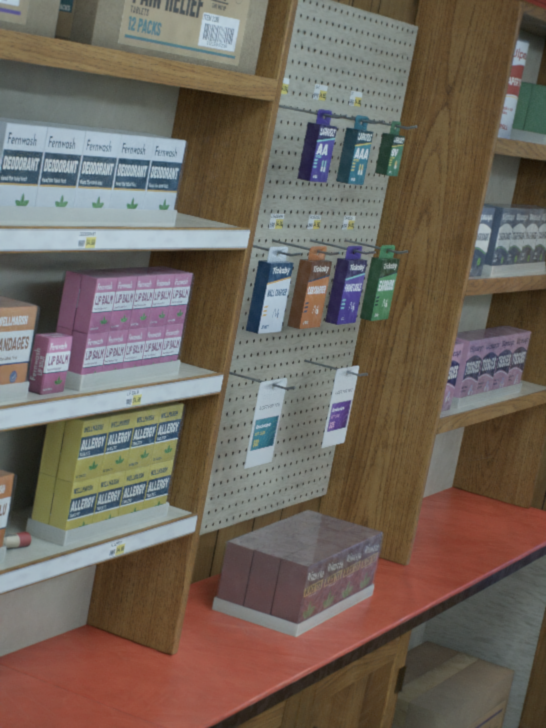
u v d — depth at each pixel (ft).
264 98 7.955
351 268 9.769
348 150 9.427
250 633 9.097
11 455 7.733
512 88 11.112
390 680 10.137
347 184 10.240
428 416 10.839
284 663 8.729
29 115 7.219
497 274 11.415
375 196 10.665
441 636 13.738
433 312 10.775
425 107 10.704
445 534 12.004
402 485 10.952
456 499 13.149
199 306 8.308
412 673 12.739
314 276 9.340
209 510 9.633
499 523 12.632
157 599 8.532
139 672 8.215
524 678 13.442
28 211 6.579
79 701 7.710
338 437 10.312
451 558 11.391
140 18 6.935
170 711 7.797
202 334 8.311
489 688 12.743
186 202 8.301
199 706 7.925
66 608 8.518
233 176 8.175
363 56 10.002
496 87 10.485
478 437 13.410
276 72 8.034
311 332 10.295
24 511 7.870
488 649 13.563
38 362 6.991
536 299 13.118
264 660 8.718
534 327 13.141
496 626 13.519
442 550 11.554
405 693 12.276
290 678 8.531
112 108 7.783
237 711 8.004
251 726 8.370
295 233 9.759
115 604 8.647
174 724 7.653
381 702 10.114
